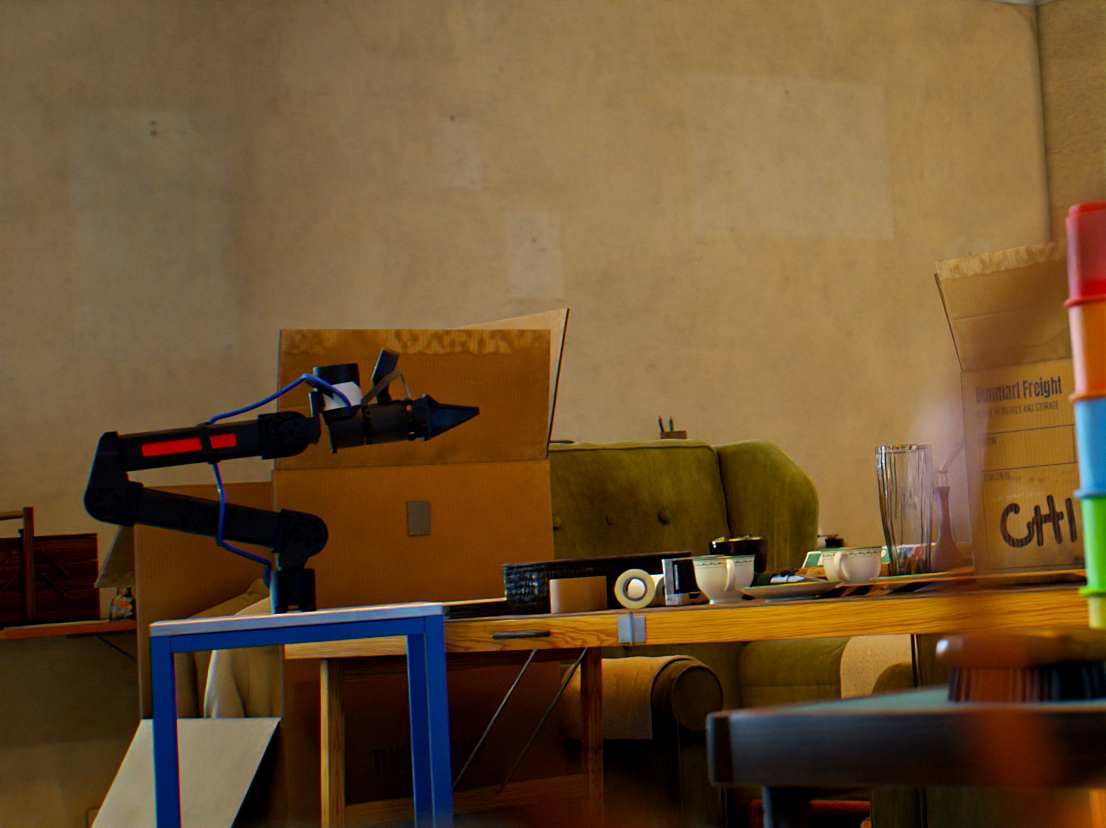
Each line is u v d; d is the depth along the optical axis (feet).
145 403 21.971
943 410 27.897
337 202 23.381
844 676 17.893
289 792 14.824
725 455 19.085
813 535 18.647
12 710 20.937
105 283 21.857
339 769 14.562
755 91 26.689
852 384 27.103
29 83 21.617
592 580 13.233
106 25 22.121
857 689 17.816
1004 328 0.881
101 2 22.115
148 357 22.035
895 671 14.747
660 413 25.454
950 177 28.345
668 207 25.797
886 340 27.477
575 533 18.005
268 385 22.735
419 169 23.977
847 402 27.031
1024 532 11.945
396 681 15.355
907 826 14.530
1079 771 6.038
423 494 15.614
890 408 27.408
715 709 15.962
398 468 15.522
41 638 21.159
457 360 15.766
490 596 15.836
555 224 24.894
